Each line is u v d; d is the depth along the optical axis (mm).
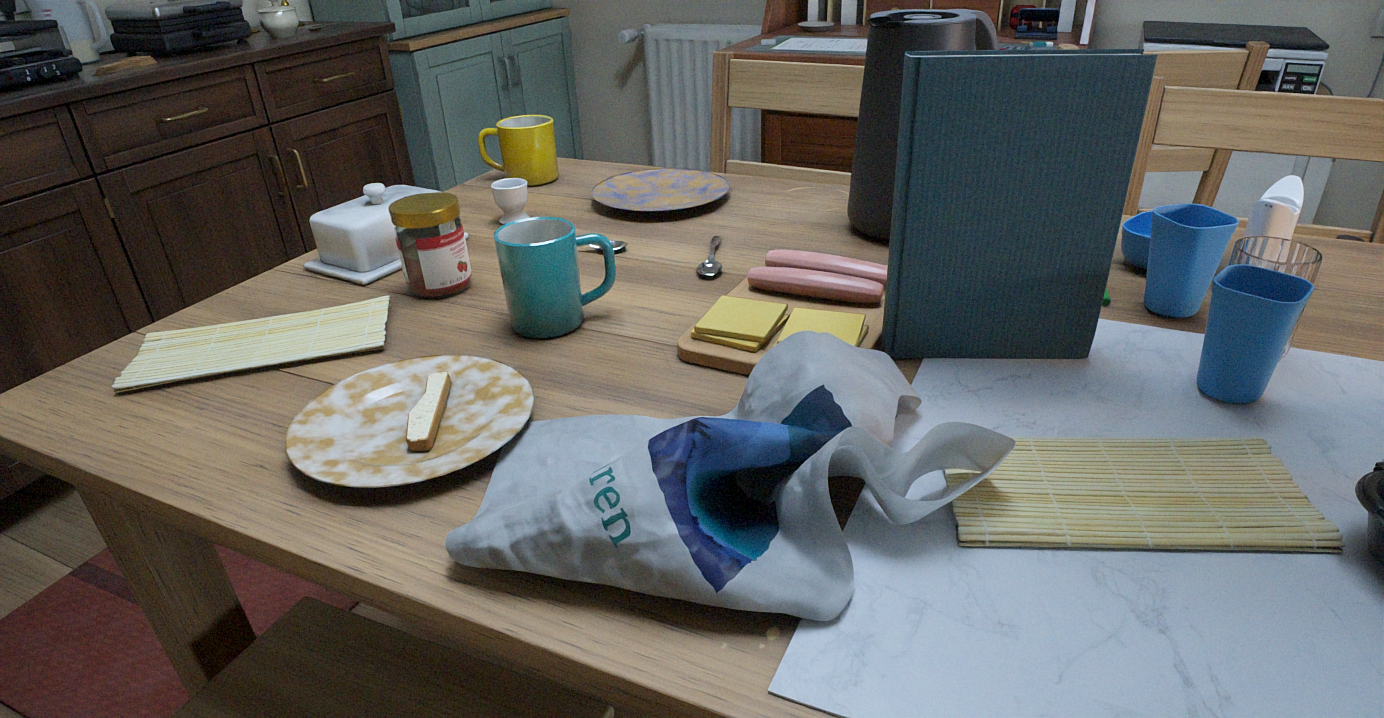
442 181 2723
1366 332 760
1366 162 2394
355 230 920
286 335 812
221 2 1933
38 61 1653
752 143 3056
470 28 2721
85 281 1724
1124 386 687
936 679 436
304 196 2194
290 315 845
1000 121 629
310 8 2593
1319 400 657
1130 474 571
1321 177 2091
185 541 843
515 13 2995
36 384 758
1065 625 465
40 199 1612
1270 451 583
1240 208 2208
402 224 849
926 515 553
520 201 1079
